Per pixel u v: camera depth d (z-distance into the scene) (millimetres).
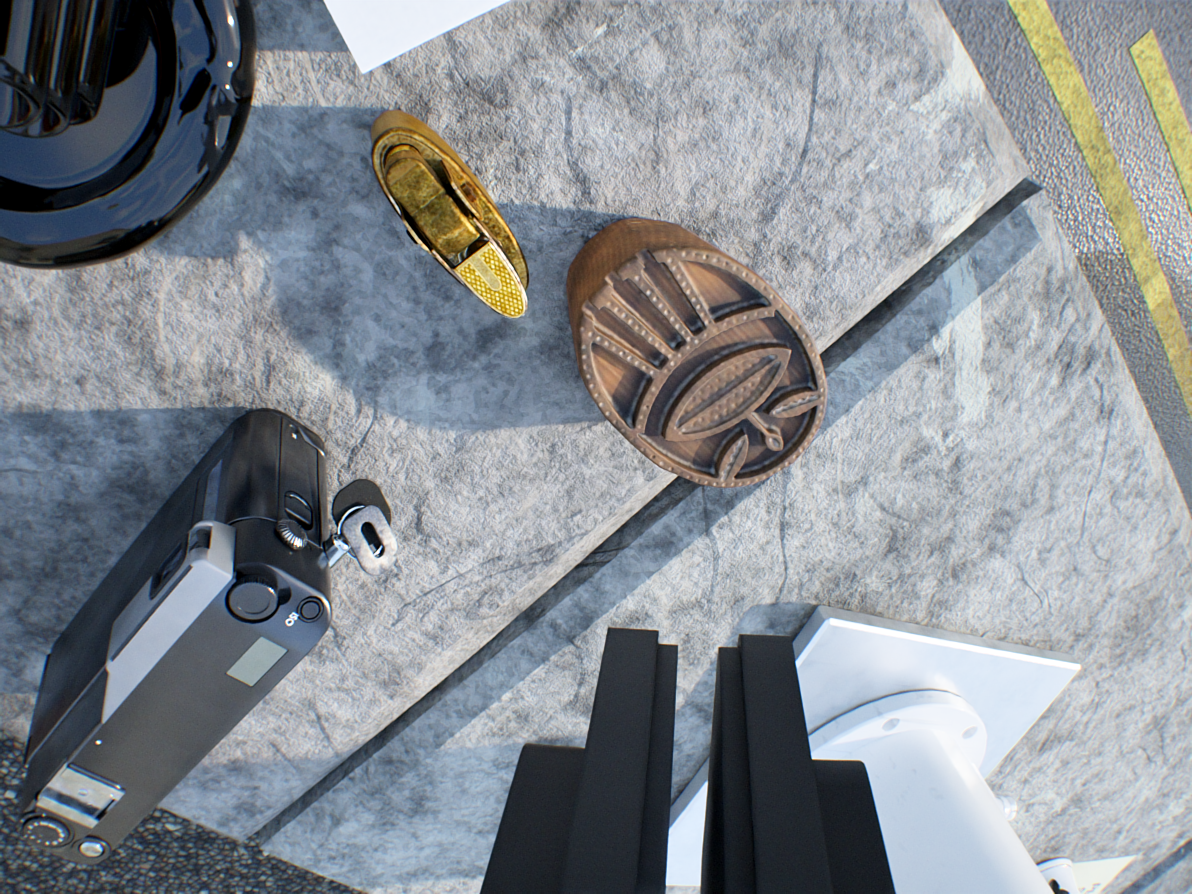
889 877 70
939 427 354
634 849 63
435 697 376
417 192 217
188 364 263
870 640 389
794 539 364
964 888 347
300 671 336
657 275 252
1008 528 398
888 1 260
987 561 405
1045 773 532
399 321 275
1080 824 593
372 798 382
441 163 227
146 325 254
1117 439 388
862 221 298
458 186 224
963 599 414
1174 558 452
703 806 422
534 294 282
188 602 215
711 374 269
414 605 333
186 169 210
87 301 245
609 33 246
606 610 359
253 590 219
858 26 262
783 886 59
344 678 343
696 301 255
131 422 267
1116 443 390
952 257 328
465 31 236
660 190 275
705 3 248
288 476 255
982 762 474
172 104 202
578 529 333
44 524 276
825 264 303
